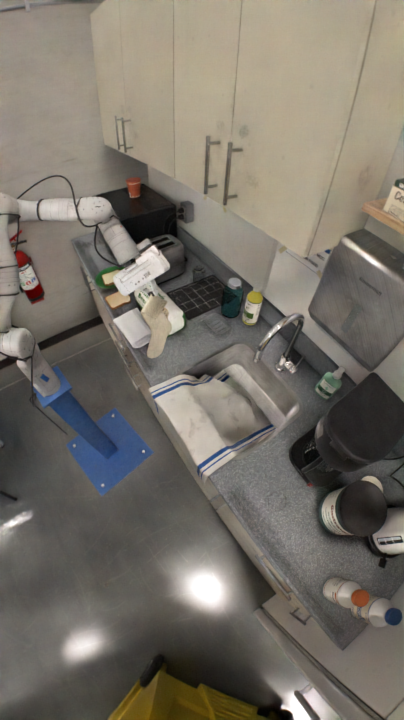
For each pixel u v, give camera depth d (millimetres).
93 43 915
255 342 1169
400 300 544
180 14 462
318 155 425
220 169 678
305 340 1066
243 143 563
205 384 1089
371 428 580
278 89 410
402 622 404
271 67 390
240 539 1098
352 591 466
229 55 444
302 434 900
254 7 325
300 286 994
